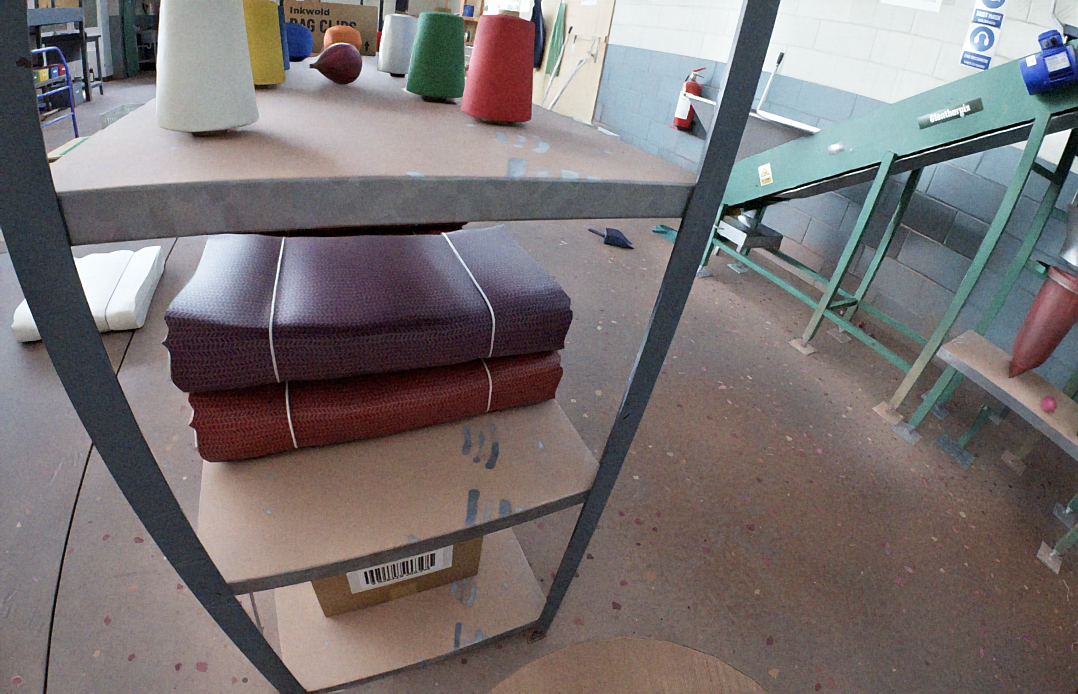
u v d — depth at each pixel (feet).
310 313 1.611
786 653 2.727
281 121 1.150
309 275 1.850
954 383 5.369
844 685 2.473
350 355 1.613
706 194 1.222
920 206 6.828
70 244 0.627
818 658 2.679
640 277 7.958
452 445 1.930
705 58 10.834
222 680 2.070
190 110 0.850
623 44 13.611
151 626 2.189
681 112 11.149
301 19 3.587
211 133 0.952
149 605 2.300
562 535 3.493
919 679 2.428
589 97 15.495
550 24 17.273
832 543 3.626
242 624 1.351
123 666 1.901
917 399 5.855
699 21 10.790
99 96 16.950
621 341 6.103
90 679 1.736
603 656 1.067
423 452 1.870
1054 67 3.004
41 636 1.794
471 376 1.965
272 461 1.676
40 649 1.722
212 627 2.332
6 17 0.411
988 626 2.734
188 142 0.888
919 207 6.847
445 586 2.630
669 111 12.250
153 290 5.248
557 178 1.011
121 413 0.804
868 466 4.553
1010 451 4.949
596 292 7.212
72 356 0.701
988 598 2.992
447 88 1.720
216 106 0.878
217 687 2.023
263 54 1.525
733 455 4.522
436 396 1.871
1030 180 5.106
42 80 11.938
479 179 0.928
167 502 0.963
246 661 2.218
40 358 3.812
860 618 2.957
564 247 8.580
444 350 1.778
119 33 20.888
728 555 3.475
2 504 2.403
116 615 2.152
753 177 7.315
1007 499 4.135
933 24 6.007
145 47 26.523
